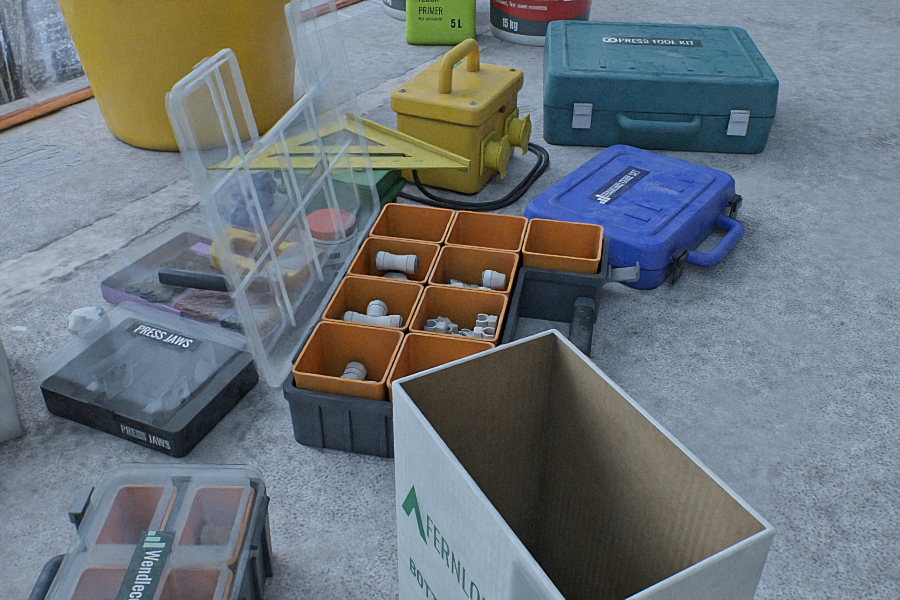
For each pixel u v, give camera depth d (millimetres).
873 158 1714
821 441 1027
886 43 2353
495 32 2360
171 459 992
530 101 1961
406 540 619
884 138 1800
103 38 1555
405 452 569
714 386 1112
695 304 1271
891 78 2114
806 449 1016
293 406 976
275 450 1006
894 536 907
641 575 585
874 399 1093
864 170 1667
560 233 1268
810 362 1156
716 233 1452
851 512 934
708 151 1727
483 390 600
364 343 1044
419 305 1072
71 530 904
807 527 916
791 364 1152
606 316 1243
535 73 2122
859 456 1006
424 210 1295
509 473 664
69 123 1829
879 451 1014
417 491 568
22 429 1027
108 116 1709
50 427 1036
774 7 2652
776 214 1511
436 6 2241
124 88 1619
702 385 1113
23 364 1138
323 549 886
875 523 921
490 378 598
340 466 985
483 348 1012
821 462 998
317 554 880
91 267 1343
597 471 601
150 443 995
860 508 939
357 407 952
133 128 1682
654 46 1824
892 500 949
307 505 935
